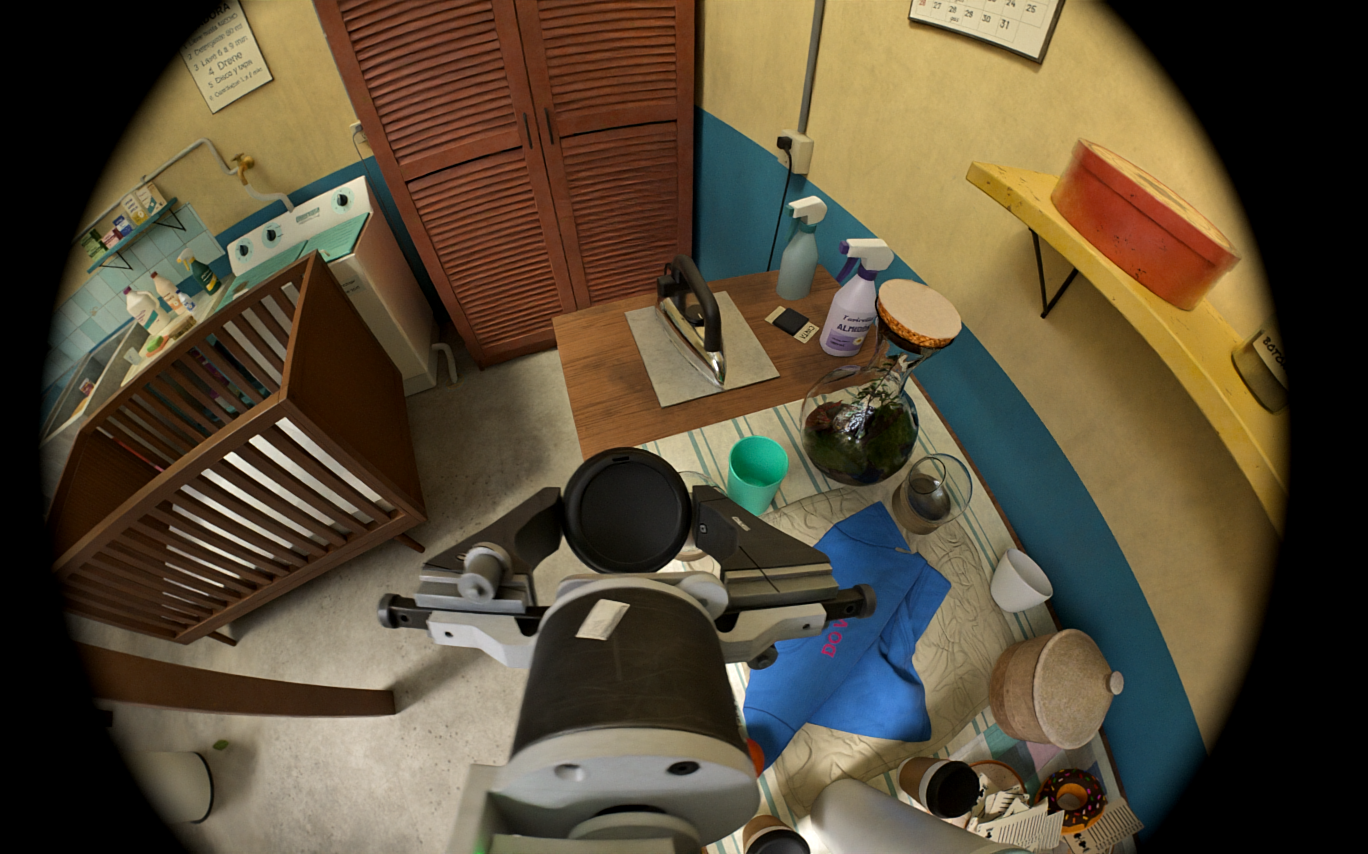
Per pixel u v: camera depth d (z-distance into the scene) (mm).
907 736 397
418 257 1707
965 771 291
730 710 80
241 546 900
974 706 408
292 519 945
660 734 64
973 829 277
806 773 391
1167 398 268
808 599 135
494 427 1700
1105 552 379
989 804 288
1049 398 441
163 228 927
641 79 1012
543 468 1592
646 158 1269
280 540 1075
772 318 793
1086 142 203
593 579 116
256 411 677
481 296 1520
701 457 622
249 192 1001
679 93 1078
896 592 484
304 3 646
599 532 191
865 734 408
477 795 60
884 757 391
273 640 1186
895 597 481
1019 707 347
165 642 1097
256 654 1145
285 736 993
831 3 490
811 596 134
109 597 616
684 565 537
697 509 199
